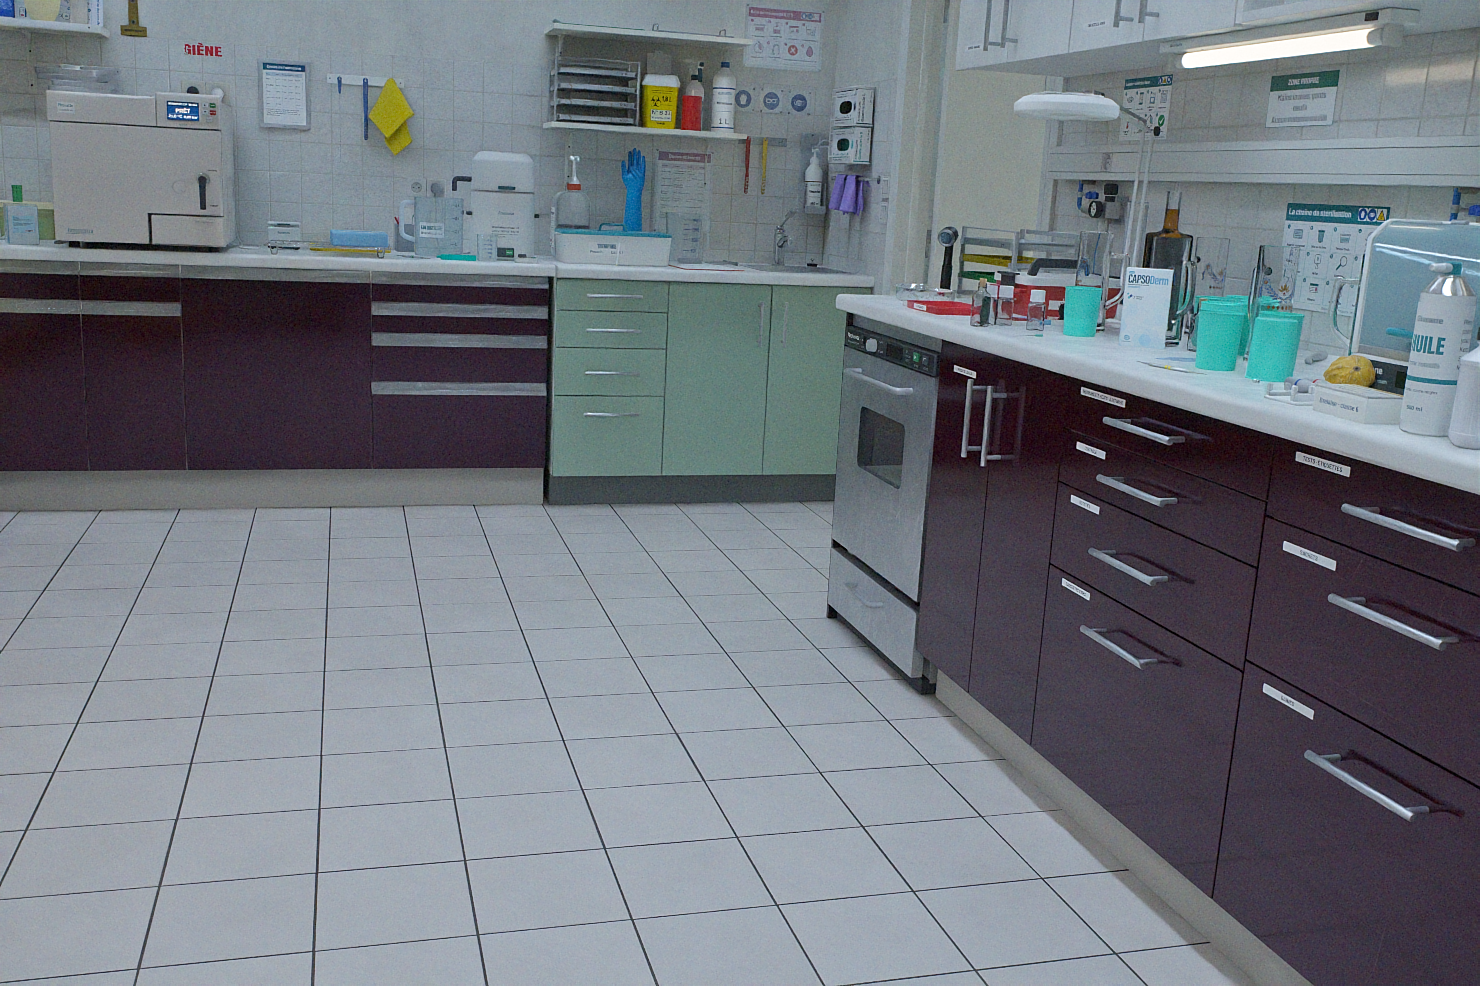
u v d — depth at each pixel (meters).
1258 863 2.016
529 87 5.126
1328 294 2.711
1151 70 3.299
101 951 2.047
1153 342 2.644
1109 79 3.480
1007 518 2.771
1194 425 2.156
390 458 4.756
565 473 4.902
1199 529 2.147
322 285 4.568
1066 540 2.544
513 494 4.949
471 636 3.523
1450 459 1.620
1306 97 2.766
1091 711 2.465
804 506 5.165
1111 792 2.404
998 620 2.815
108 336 4.423
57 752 2.716
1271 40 2.490
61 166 4.247
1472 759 1.629
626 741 2.914
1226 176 2.942
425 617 3.654
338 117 4.967
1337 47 2.318
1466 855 1.640
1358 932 1.817
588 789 2.679
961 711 3.130
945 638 3.066
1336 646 1.852
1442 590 1.671
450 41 5.021
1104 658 2.421
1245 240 2.962
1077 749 2.515
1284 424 1.904
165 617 3.546
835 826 2.574
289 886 2.259
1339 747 1.848
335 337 4.616
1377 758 1.780
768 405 5.055
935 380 3.093
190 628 3.473
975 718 3.060
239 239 4.919
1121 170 3.340
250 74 4.857
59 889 2.213
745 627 3.710
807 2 5.346
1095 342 2.706
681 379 4.942
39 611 3.541
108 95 4.240
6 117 4.680
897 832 2.563
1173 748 2.221
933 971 2.109
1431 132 2.452
